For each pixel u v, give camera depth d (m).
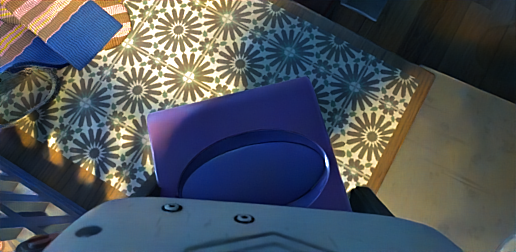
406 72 0.408
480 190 0.468
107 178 0.385
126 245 0.079
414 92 0.403
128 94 0.404
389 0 1.253
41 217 0.285
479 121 0.487
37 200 0.318
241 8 0.425
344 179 0.383
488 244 0.454
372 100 0.400
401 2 1.251
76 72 0.410
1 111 0.401
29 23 0.408
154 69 0.410
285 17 0.422
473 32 1.226
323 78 0.406
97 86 0.406
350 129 0.394
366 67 0.409
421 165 0.475
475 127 0.486
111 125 0.397
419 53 1.211
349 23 1.236
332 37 0.416
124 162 0.388
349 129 0.394
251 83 0.405
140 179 0.384
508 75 1.193
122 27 0.416
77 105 0.402
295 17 0.422
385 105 0.399
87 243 0.079
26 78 0.409
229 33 0.418
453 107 0.491
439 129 0.485
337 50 0.413
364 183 0.382
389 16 1.240
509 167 0.474
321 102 0.400
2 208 0.259
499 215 0.462
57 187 0.384
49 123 0.397
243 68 0.409
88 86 0.406
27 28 0.414
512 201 0.465
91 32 0.410
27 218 0.267
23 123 0.398
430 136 0.483
